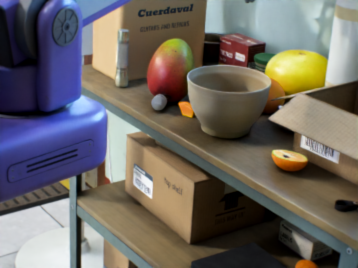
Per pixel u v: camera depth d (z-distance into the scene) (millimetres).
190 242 1692
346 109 1441
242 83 1502
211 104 1375
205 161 1395
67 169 1063
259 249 1626
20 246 2421
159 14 1692
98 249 2347
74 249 1930
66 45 1040
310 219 1174
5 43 1009
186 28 1754
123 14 1632
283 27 1809
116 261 1916
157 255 1645
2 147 973
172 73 1531
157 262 1619
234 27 1956
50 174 1041
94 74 1734
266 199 1273
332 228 1138
